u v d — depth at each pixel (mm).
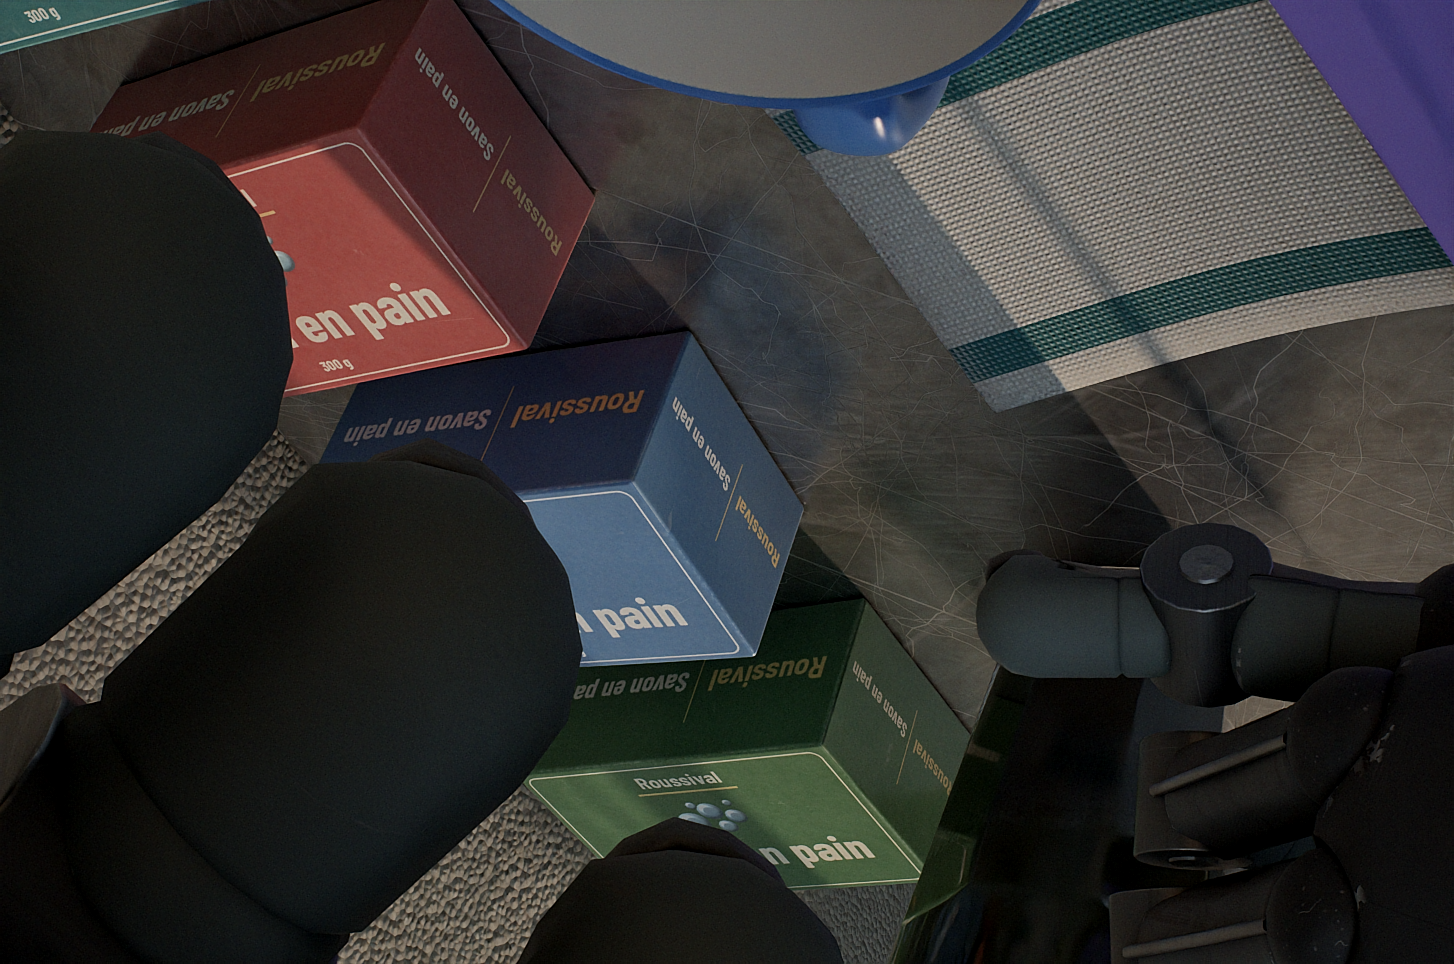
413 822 98
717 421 529
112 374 82
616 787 598
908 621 586
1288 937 300
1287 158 436
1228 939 319
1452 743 294
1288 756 313
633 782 594
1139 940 351
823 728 559
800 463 549
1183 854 355
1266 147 436
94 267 81
